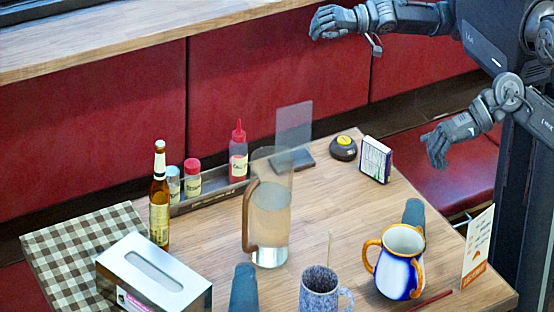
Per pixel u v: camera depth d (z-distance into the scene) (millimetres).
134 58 3042
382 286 2487
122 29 2912
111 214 2701
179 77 3145
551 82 2570
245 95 3297
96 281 2468
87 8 2991
